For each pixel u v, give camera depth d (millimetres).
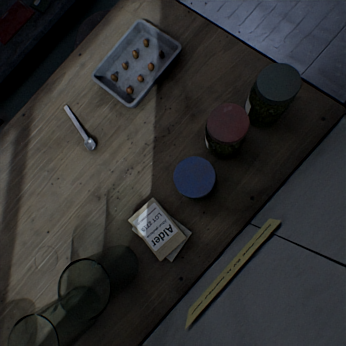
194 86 554
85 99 604
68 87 621
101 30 635
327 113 487
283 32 559
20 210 580
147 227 490
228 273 316
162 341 363
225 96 535
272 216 371
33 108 629
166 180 525
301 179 392
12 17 1632
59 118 608
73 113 603
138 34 600
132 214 525
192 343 254
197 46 572
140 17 619
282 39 555
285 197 392
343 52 524
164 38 559
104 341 487
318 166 363
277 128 501
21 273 549
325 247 176
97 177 558
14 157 612
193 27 584
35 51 1831
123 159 554
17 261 557
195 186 380
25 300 535
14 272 553
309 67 532
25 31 1594
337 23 539
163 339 367
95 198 549
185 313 374
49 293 528
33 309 528
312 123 489
